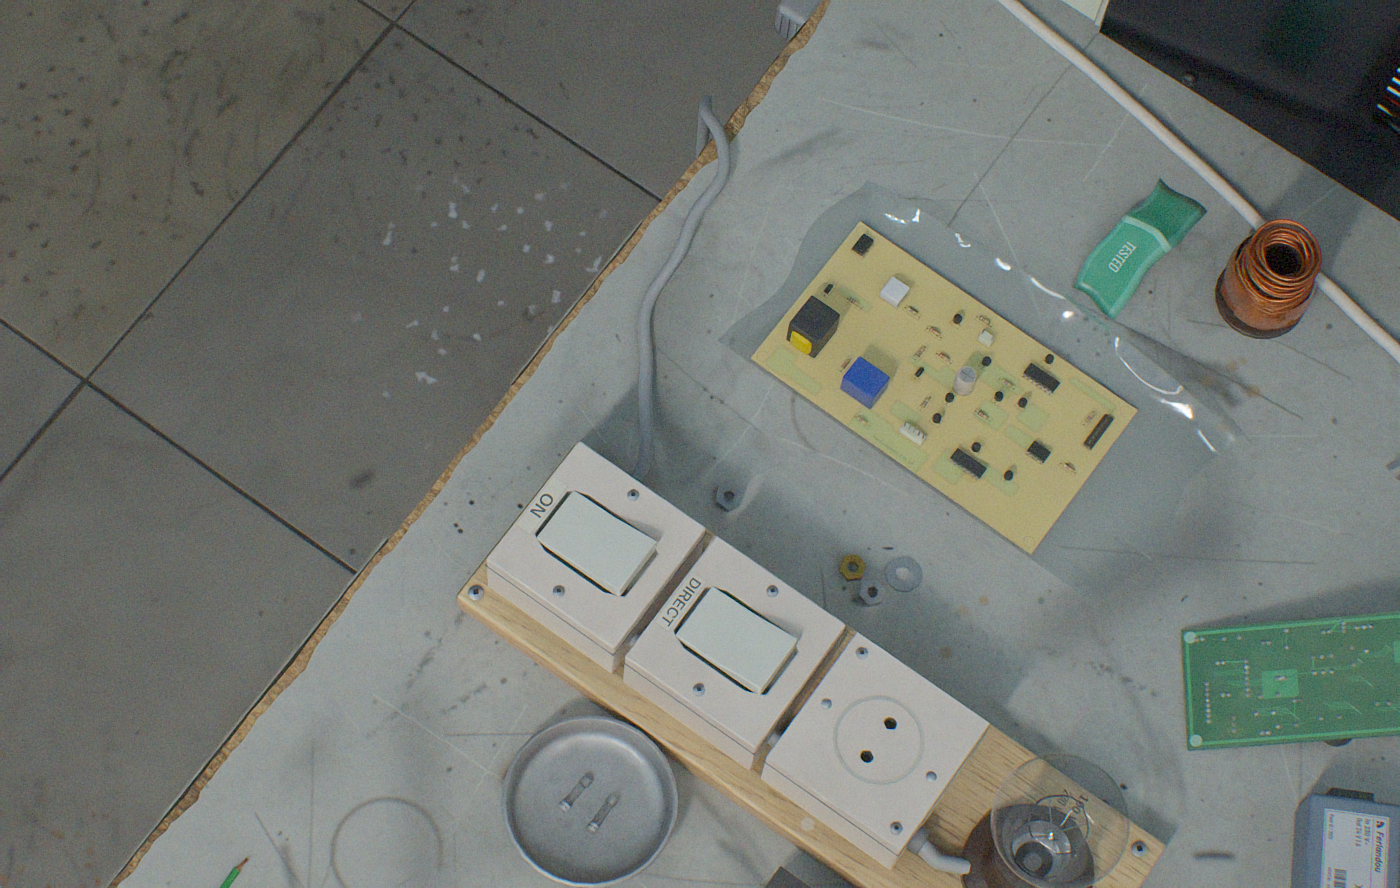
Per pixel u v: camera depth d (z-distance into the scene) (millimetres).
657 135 2525
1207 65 1547
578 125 2526
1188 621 1480
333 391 2430
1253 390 1527
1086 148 1575
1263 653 1457
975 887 1400
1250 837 1441
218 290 2460
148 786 2305
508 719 1451
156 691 2333
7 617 2351
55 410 2417
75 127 2511
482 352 2447
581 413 1511
